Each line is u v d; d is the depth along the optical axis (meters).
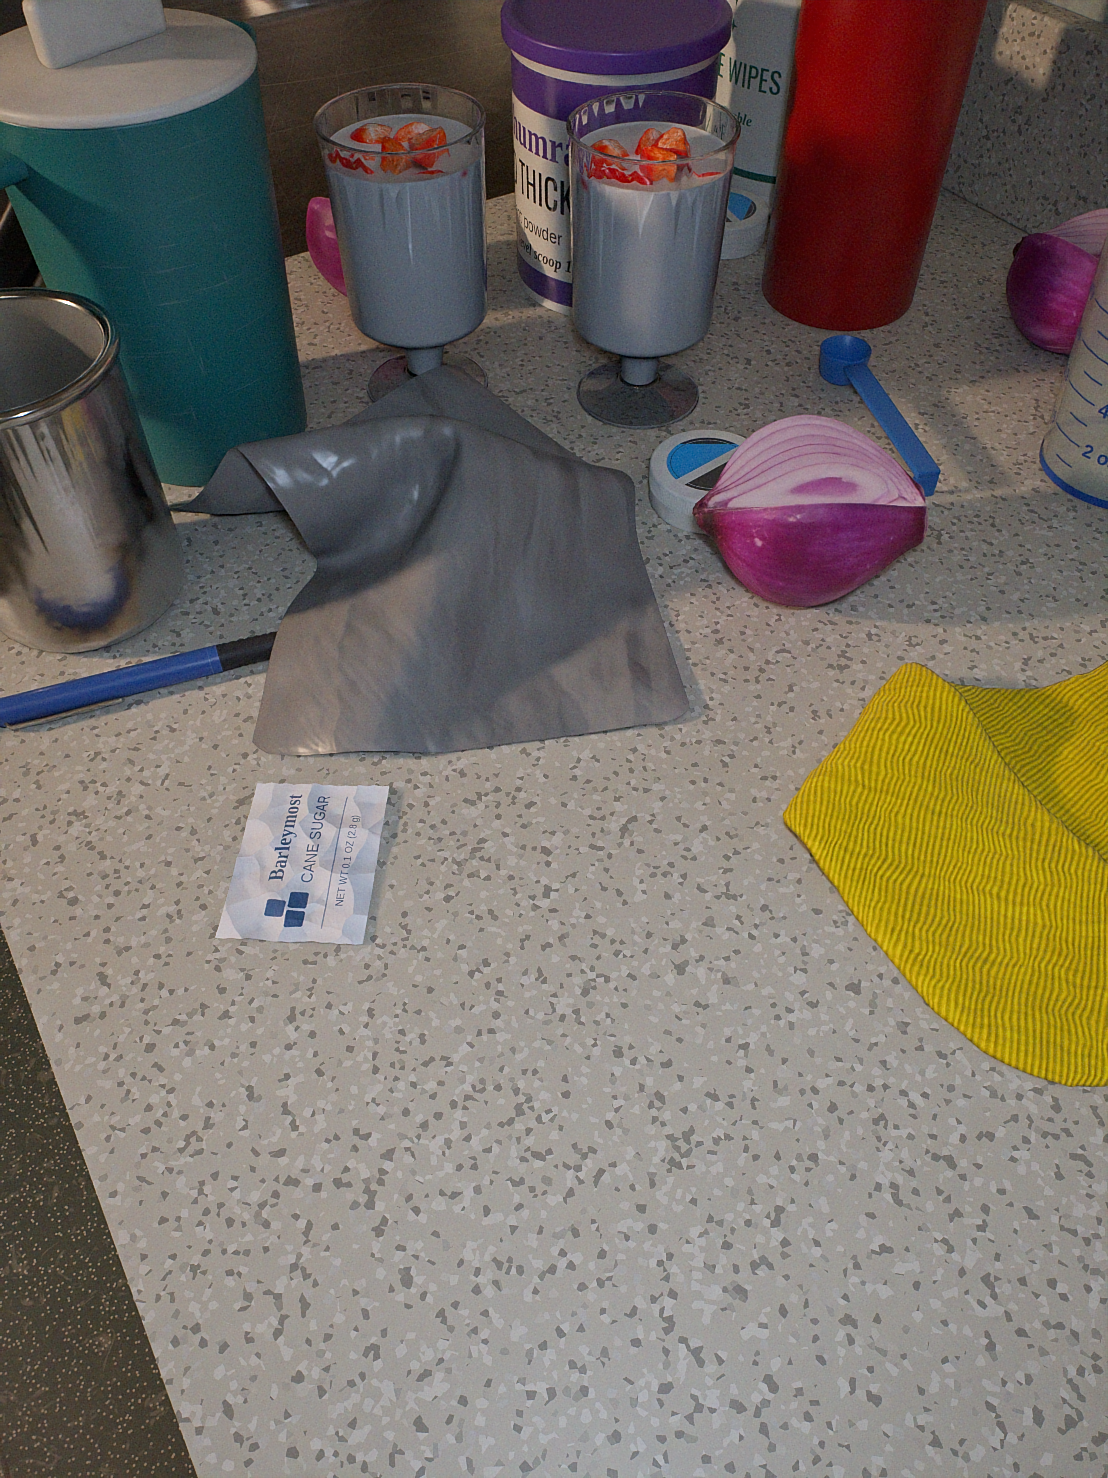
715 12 0.510
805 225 0.537
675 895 0.356
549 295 0.575
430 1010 0.331
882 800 0.362
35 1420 1.055
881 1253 0.288
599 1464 0.259
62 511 0.373
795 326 0.571
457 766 0.390
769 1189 0.298
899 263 0.544
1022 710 0.400
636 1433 0.263
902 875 0.353
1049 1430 0.263
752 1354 0.273
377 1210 0.295
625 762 0.391
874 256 0.537
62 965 0.341
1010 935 0.342
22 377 0.409
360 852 0.364
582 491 0.449
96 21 0.384
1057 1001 0.327
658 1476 0.257
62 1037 0.326
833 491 0.415
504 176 0.742
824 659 0.422
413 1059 0.322
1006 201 0.634
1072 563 0.455
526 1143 0.306
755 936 0.347
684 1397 0.267
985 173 0.638
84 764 0.391
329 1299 0.281
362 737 0.387
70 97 0.373
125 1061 0.322
